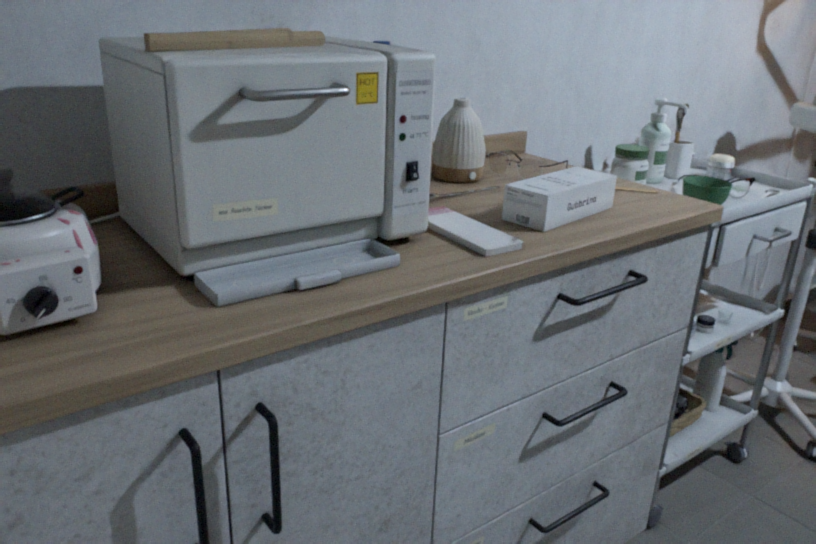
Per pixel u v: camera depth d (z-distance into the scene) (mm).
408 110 956
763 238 1558
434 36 1422
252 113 826
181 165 798
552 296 1092
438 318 950
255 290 843
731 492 1903
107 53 948
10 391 641
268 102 833
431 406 1000
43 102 1031
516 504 1224
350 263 957
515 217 1153
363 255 988
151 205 914
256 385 800
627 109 1888
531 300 1063
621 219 1202
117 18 1055
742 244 1557
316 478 907
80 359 699
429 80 960
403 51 934
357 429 923
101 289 856
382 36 1348
